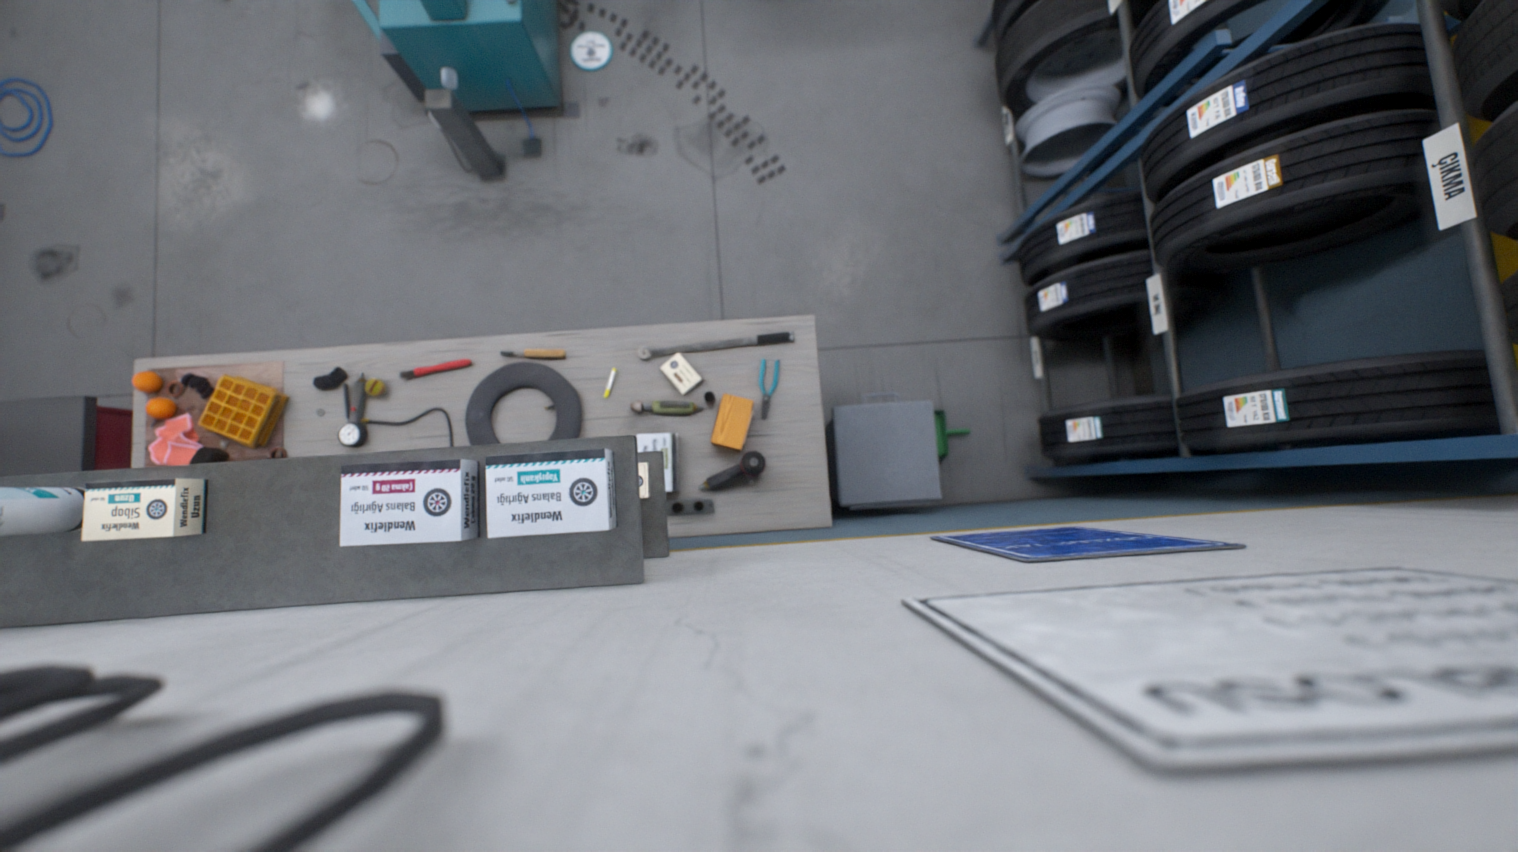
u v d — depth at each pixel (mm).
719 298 2697
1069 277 2108
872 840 205
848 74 2808
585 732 318
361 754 308
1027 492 2612
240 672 496
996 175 2759
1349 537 843
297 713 282
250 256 2714
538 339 1759
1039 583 649
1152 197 1751
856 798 233
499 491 797
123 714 327
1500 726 247
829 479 2320
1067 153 2624
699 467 1722
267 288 2699
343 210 2737
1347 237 1610
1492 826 192
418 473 799
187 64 2806
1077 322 2562
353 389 1719
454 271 2708
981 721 297
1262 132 1424
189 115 2781
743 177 2755
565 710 353
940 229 2732
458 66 2394
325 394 1741
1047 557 794
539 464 801
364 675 459
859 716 315
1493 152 961
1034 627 445
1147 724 267
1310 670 323
